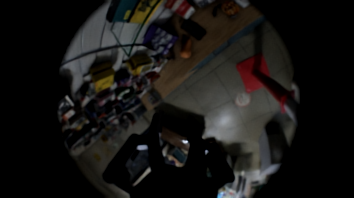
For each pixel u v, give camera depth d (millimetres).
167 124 2240
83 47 170
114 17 116
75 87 263
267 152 701
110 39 272
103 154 1524
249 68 917
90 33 152
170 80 1240
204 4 262
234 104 1294
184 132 2048
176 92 1802
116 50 370
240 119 1339
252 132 1286
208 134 1910
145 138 82
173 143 2039
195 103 1696
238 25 262
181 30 426
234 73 1086
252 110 1147
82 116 331
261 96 971
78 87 288
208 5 267
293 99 181
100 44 251
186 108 1871
